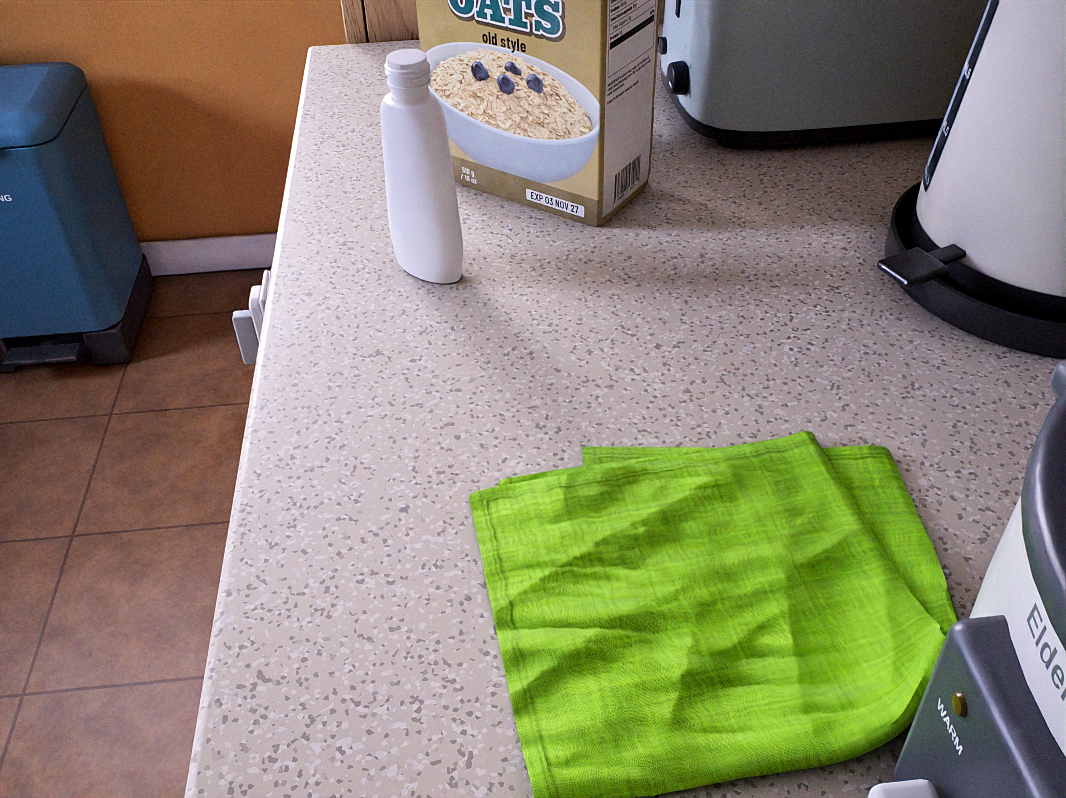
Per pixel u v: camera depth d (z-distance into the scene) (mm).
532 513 476
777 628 423
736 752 375
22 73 1866
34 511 1751
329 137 777
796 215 676
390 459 511
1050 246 533
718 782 373
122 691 1476
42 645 1540
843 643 417
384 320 599
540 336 584
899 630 416
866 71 708
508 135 666
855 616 427
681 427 523
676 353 569
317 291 623
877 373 552
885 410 529
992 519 471
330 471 505
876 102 724
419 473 503
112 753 1402
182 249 2248
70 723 1439
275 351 579
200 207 2200
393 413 537
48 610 1590
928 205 591
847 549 454
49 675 1500
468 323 595
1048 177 518
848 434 516
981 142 541
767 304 602
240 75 2023
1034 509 277
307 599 446
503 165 683
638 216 680
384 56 891
